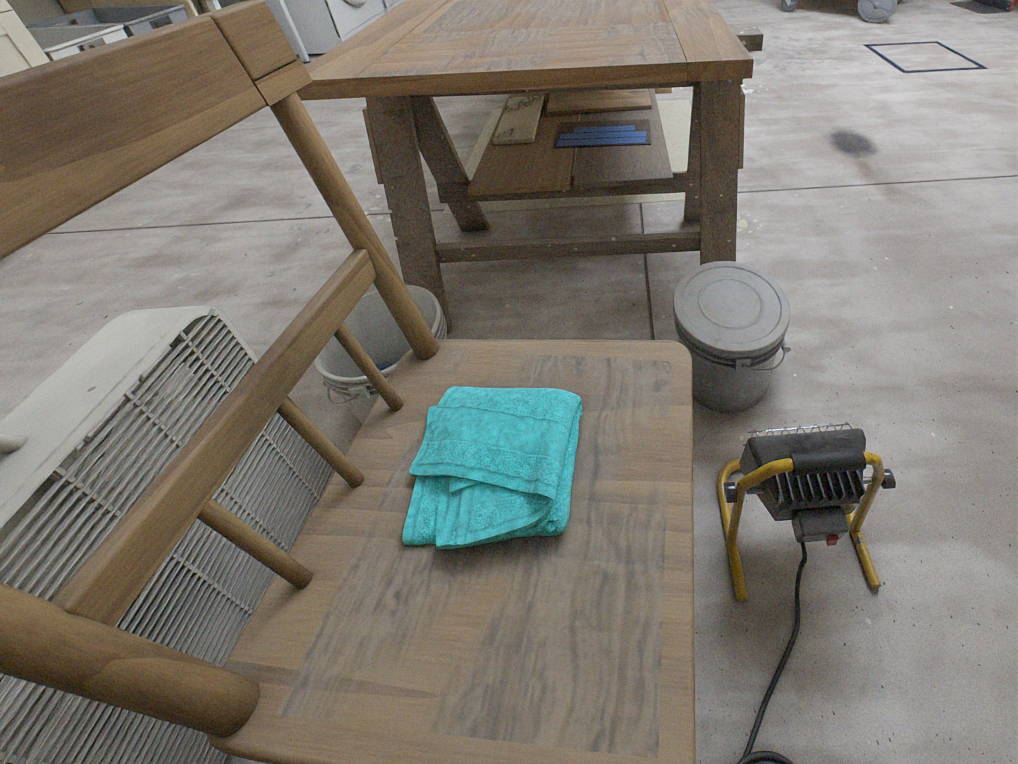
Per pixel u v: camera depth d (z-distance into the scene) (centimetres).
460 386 61.2
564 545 46.6
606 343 66.2
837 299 128.9
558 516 46.5
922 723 65.5
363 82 76.9
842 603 76.3
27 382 113.7
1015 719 65.6
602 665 39.5
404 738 36.5
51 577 45.7
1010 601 76.0
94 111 31.6
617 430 55.9
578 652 40.2
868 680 69.1
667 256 144.7
